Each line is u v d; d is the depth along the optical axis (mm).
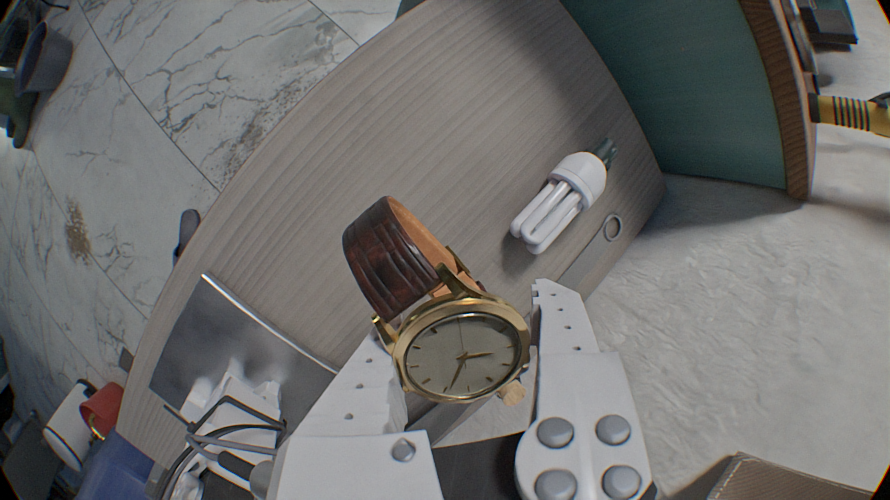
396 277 75
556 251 262
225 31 589
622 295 270
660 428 156
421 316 72
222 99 652
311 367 211
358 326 226
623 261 297
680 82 202
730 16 105
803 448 53
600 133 247
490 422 274
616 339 242
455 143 212
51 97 309
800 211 141
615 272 296
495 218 236
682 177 297
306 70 710
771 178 171
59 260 492
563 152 240
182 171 662
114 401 594
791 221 147
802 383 82
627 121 253
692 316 195
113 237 604
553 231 219
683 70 188
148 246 665
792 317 115
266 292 198
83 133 459
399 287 75
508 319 74
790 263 135
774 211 169
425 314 72
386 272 76
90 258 570
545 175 240
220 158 696
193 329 175
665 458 136
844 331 64
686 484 110
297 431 52
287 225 192
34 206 375
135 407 172
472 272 242
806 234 128
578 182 204
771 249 158
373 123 193
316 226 199
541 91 221
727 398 129
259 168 177
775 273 145
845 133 92
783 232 152
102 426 522
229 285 188
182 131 631
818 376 72
